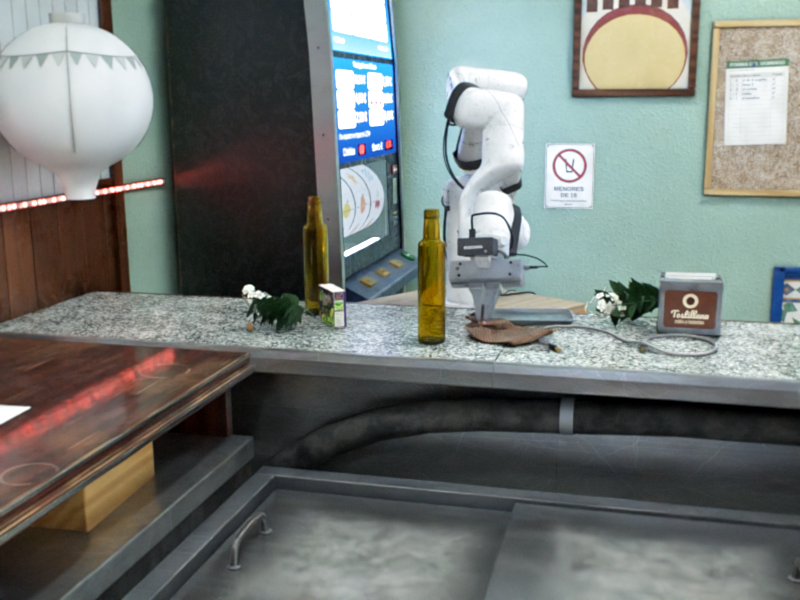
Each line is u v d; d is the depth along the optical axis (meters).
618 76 2.848
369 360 1.626
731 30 2.740
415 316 1.922
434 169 3.051
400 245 3.046
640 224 2.926
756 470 1.597
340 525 1.523
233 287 2.519
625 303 1.801
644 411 1.565
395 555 1.421
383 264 2.795
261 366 1.677
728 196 2.845
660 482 1.643
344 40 2.469
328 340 1.734
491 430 1.641
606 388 1.531
